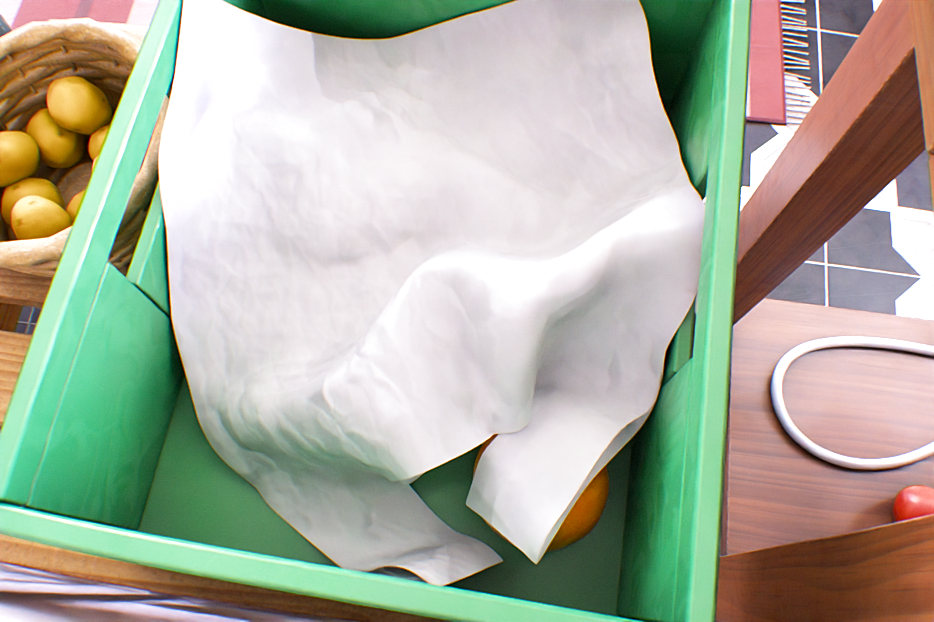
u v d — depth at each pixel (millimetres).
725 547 793
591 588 443
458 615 299
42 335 333
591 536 452
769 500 807
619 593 436
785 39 1216
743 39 390
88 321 360
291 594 451
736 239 355
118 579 452
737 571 581
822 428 833
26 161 489
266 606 449
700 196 419
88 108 495
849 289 1081
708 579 305
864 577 386
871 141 484
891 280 1087
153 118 388
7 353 496
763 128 1165
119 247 470
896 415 839
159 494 457
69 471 362
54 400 340
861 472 818
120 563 455
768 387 847
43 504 343
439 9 493
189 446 466
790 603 475
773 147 1155
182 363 473
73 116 490
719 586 619
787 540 794
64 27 479
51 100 491
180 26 399
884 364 858
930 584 324
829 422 835
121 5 1216
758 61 1198
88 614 506
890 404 843
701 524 312
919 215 1122
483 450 419
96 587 789
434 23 506
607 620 300
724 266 349
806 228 604
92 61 509
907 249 1103
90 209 354
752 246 647
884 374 854
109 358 384
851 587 398
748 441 827
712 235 357
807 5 1244
